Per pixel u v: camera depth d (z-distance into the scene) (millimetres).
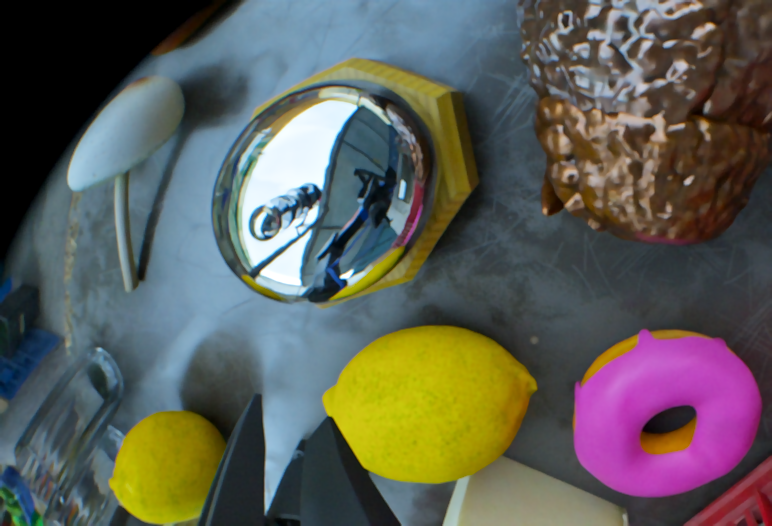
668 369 200
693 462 252
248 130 73
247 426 62
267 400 225
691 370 200
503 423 194
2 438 259
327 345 205
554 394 250
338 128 85
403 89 93
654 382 204
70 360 138
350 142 90
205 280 151
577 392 226
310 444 87
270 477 275
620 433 226
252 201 93
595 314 212
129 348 160
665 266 192
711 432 230
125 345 157
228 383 208
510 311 207
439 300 197
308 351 205
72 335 124
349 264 128
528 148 141
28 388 357
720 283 199
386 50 88
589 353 230
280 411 233
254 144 77
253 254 111
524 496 276
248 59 59
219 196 88
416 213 123
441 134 112
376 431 174
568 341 224
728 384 207
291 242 112
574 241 180
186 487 189
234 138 95
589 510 307
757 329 221
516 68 109
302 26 58
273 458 262
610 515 318
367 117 86
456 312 203
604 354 219
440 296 195
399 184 110
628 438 230
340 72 78
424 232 142
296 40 64
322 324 194
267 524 210
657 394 209
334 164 94
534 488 285
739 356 235
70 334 123
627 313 212
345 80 76
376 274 139
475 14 82
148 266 126
